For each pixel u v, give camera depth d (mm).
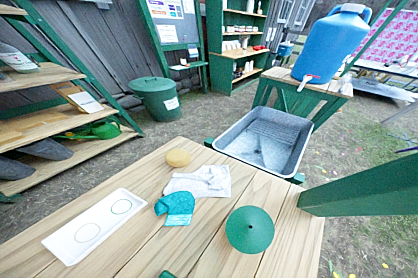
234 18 2156
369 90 3248
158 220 349
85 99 1057
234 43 2333
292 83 815
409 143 2140
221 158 519
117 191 377
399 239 1107
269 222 296
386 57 3392
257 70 3128
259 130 988
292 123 1045
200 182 432
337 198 270
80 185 1146
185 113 2082
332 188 306
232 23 2182
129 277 273
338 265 945
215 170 470
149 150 1493
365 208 245
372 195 207
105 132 1330
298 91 849
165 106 1626
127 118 1327
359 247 1038
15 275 259
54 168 1121
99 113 1152
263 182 463
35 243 294
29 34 866
